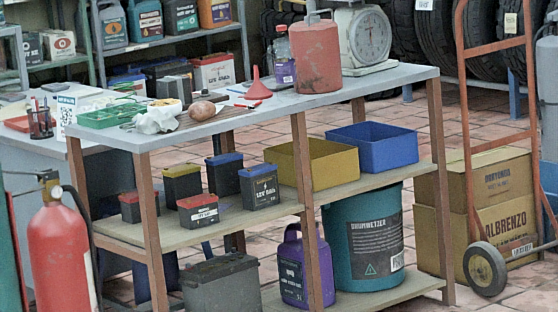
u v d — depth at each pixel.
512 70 7.625
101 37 8.148
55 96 5.538
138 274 5.100
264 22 8.733
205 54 9.050
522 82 7.677
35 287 3.213
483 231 5.234
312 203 4.705
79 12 8.297
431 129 5.007
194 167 4.767
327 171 4.835
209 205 4.554
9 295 3.108
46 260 3.166
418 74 4.902
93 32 8.179
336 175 4.860
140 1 8.490
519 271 5.437
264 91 4.730
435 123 4.983
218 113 4.573
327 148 5.039
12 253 3.115
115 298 5.591
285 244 4.989
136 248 4.473
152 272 4.381
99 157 5.441
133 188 5.550
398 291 5.056
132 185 5.545
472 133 7.577
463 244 5.313
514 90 7.733
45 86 5.739
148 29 8.309
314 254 4.740
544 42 6.541
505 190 5.390
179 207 4.557
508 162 5.377
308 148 5.125
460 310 5.103
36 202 4.970
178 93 4.650
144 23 8.288
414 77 4.893
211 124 4.436
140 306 4.771
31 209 5.015
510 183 5.399
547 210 5.437
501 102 8.215
